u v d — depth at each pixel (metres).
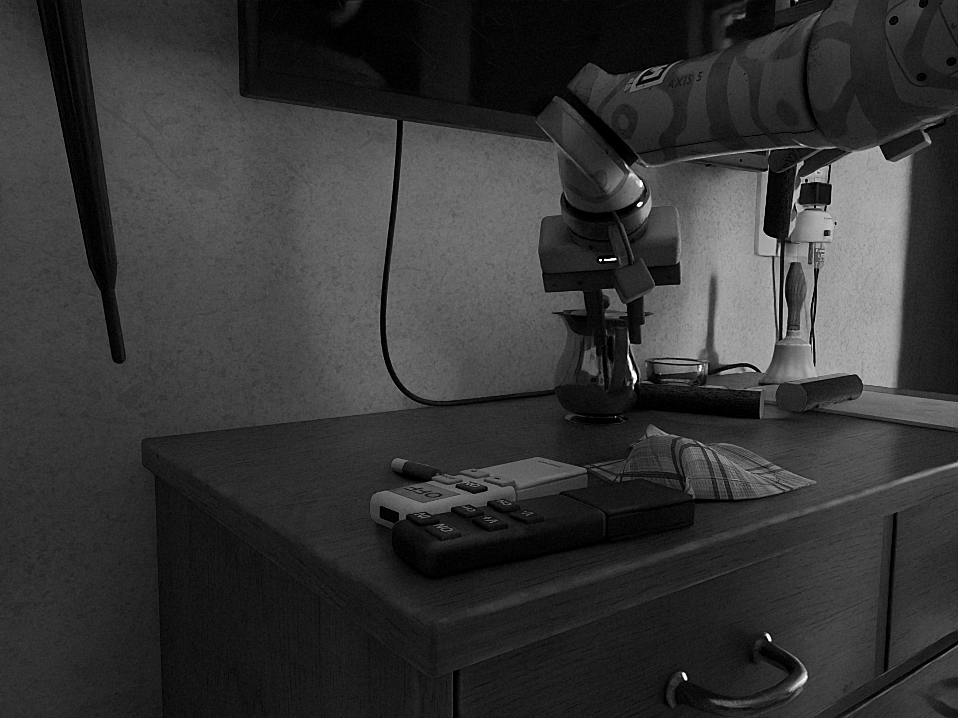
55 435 0.645
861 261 1.397
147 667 0.706
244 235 0.725
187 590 0.619
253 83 0.639
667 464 0.503
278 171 0.740
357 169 0.789
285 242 0.750
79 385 0.653
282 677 0.472
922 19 0.341
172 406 0.700
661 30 0.921
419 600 0.341
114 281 0.622
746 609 0.497
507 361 0.927
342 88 0.686
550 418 0.783
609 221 0.588
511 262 0.918
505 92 0.792
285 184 0.745
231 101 0.708
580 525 0.404
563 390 0.750
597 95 0.527
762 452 0.637
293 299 0.760
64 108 0.589
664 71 0.484
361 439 0.674
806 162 0.820
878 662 0.618
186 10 0.678
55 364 0.641
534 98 0.815
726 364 1.185
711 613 0.475
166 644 0.678
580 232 0.604
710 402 0.797
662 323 1.088
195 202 0.696
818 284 1.319
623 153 0.549
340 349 0.794
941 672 0.688
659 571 0.402
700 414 0.810
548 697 0.397
